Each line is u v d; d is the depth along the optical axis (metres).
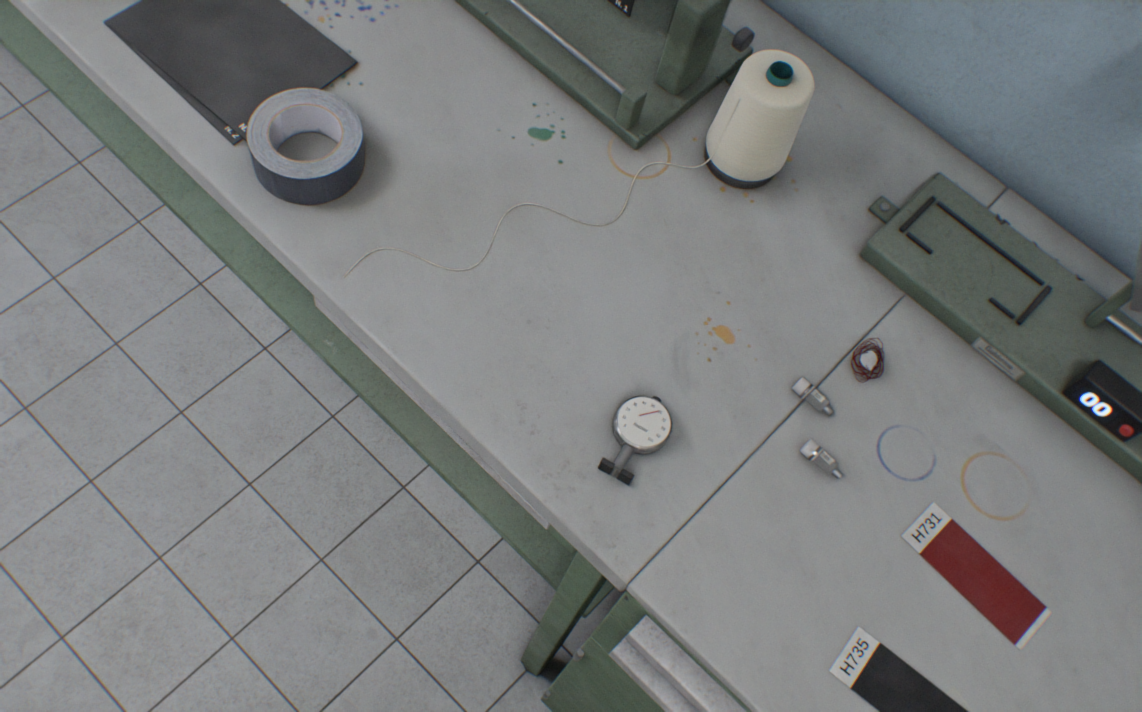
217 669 1.767
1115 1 1.026
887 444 1.087
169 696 1.740
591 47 1.255
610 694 1.343
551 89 1.246
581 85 1.228
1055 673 1.000
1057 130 1.165
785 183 1.222
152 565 1.831
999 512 1.067
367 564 1.873
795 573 1.015
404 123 1.200
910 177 1.247
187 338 2.027
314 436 1.967
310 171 1.098
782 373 1.111
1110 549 1.063
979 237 1.179
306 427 1.973
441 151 1.189
